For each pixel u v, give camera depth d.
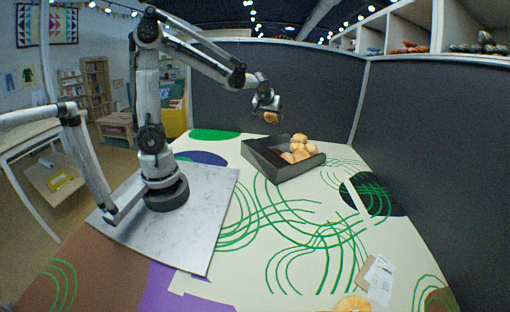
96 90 3.240
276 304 0.221
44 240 0.563
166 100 2.868
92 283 0.176
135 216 0.364
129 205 0.308
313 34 8.530
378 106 0.651
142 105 0.308
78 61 2.525
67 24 1.793
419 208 0.343
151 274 0.246
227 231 0.385
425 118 0.359
